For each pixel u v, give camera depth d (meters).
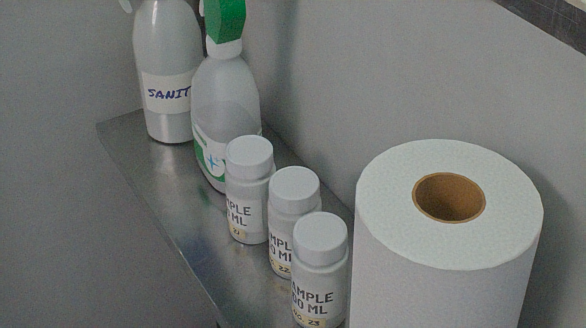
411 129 0.626
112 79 0.919
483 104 0.536
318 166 0.803
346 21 0.660
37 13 0.823
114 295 1.103
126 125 0.873
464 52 0.536
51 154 0.922
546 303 0.546
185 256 0.713
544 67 0.473
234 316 0.658
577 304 0.518
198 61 0.809
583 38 0.437
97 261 1.052
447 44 0.549
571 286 0.517
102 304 1.098
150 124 0.840
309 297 0.621
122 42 0.902
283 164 0.824
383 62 0.630
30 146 0.900
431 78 0.579
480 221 0.447
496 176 0.480
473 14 0.515
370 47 0.640
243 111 0.726
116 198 1.015
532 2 0.462
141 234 1.074
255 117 0.740
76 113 0.914
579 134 0.466
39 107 0.881
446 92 0.569
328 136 0.761
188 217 0.755
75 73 0.886
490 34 0.506
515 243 0.433
